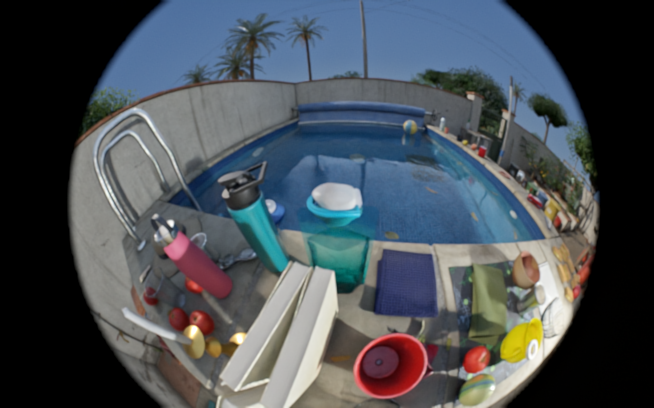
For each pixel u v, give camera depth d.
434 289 0.266
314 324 0.098
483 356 0.079
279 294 0.119
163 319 0.156
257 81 1.710
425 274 0.303
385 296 0.277
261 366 0.073
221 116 1.315
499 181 0.789
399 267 0.330
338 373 0.162
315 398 0.115
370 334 0.224
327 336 0.180
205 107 1.047
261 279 0.328
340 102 2.625
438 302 0.250
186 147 0.970
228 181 0.202
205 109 1.058
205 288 0.227
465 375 0.081
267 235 0.271
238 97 1.473
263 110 2.074
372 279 0.325
